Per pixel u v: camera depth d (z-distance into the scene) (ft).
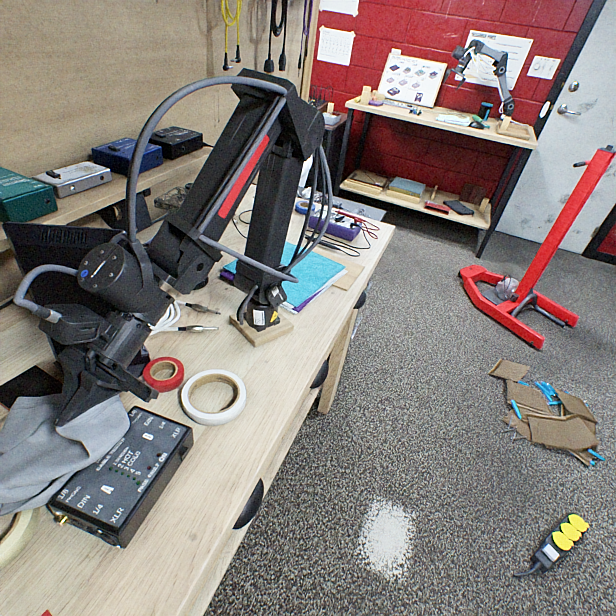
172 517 1.586
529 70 9.053
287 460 4.886
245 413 2.025
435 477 4.963
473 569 4.179
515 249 10.542
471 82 9.594
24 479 1.446
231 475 1.756
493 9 8.746
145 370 2.080
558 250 10.851
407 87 9.798
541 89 9.167
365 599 3.837
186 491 1.674
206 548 1.514
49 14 2.184
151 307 1.573
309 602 3.758
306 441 5.134
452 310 7.910
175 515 1.593
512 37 8.868
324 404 5.394
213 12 3.356
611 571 4.367
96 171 2.360
